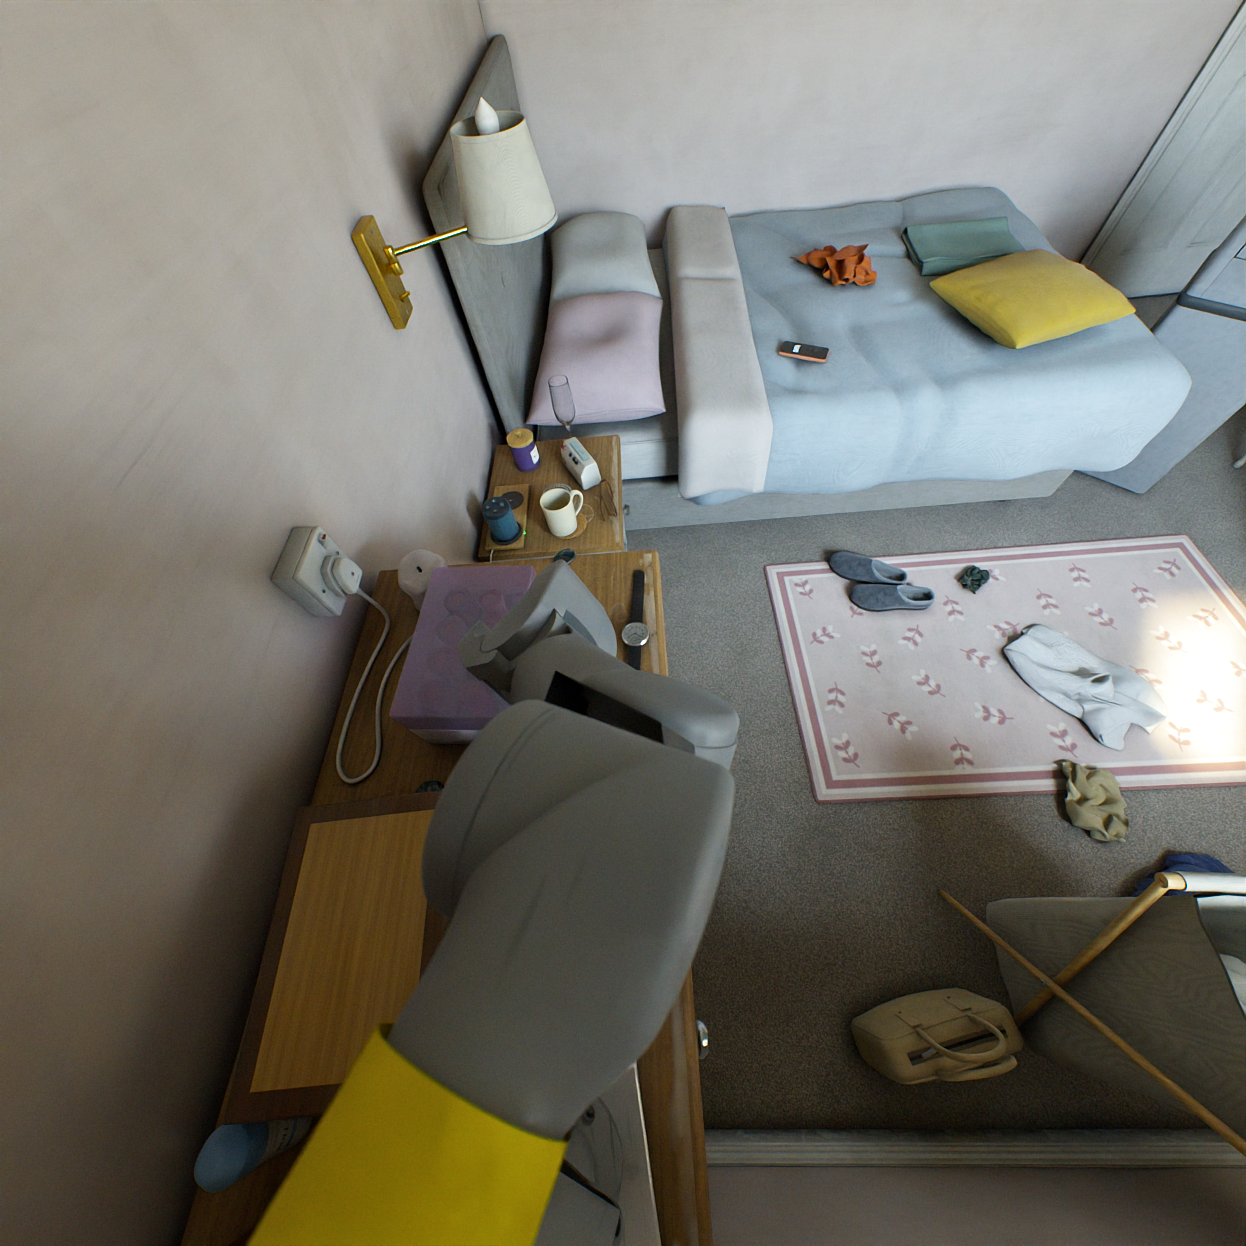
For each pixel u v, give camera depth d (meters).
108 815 0.392
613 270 1.791
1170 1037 0.708
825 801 1.395
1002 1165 0.923
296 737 0.599
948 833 1.330
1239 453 1.918
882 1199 0.833
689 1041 0.447
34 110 0.374
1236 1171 0.883
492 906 0.100
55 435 0.373
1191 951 0.678
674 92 1.823
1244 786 1.324
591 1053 0.089
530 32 1.690
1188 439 1.647
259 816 0.537
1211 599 1.607
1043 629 1.575
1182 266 2.376
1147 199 2.143
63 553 0.374
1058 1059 0.923
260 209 0.598
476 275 1.163
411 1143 0.072
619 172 2.017
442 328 1.140
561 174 2.017
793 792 1.420
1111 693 1.407
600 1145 0.395
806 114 1.883
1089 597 1.650
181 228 0.490
